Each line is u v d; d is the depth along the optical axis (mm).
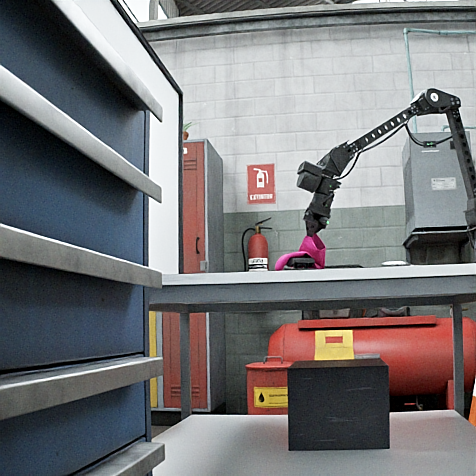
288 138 4452
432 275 1327
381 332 3705
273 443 2058
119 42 2131
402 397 4095
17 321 491
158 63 2598
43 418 523
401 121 1811
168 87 2789
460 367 2583
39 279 535
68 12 527
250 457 1842
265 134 4481
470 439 1919
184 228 3917
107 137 718
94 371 566
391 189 4293
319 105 4450
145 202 859
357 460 1744
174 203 2835
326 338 3730
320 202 1702
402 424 2316
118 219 748
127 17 2161
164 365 3821
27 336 507
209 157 4024
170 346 3831
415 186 3754
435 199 3725
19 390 423
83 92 647
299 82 4495
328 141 4405
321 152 4402
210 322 3854
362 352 3645
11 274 486
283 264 1681
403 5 4436
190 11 14380
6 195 482
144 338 829
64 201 595
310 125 4440
